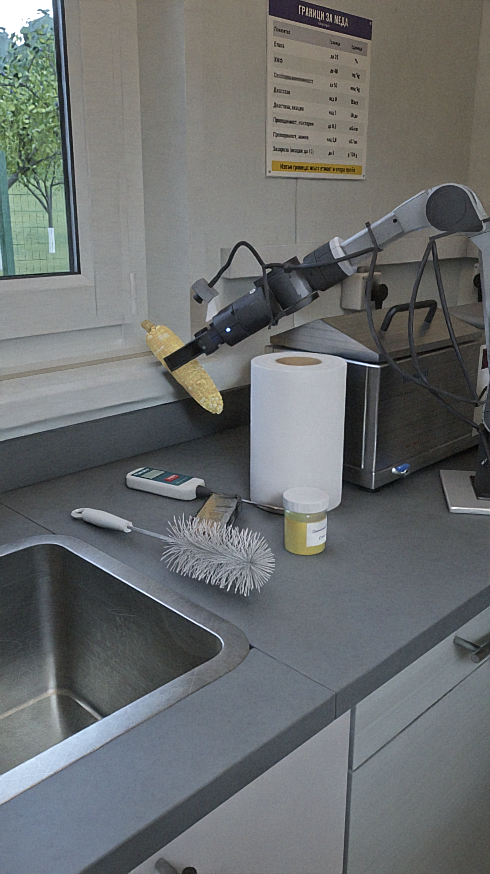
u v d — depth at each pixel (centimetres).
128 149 126.9
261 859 71.2
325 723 64.5
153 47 121.5
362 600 79.8
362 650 70.9
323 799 77.1
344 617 76.5
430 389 97.5
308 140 140.2
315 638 72.8
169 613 78.4
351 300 155.3
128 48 122.9
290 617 76.5
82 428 116.5
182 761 56.7
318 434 98.4
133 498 107.2
